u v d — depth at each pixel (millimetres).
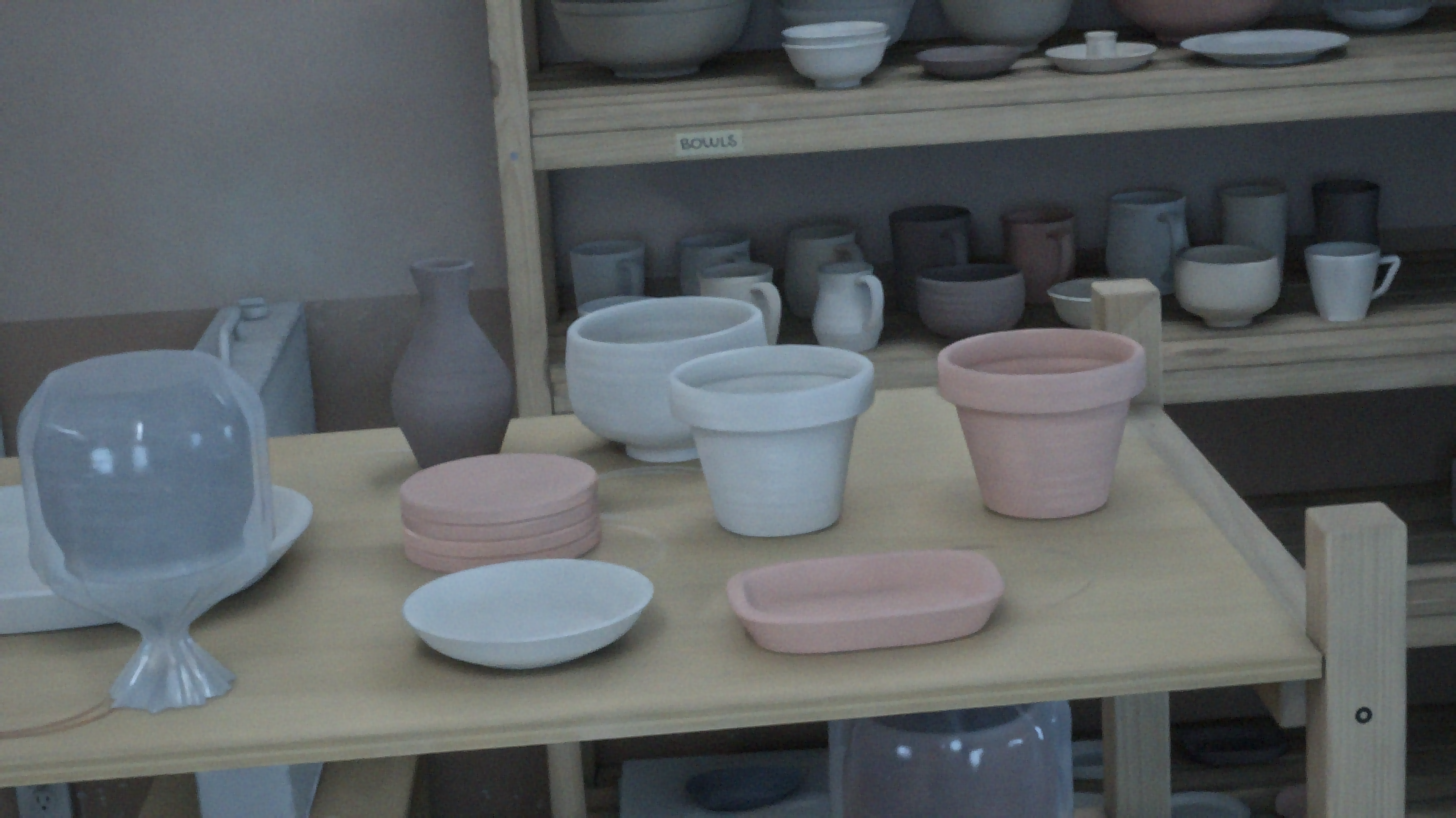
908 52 3294
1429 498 3515
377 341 3485
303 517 1467
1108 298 1721
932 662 1274
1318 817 1286
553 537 1446
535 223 2987
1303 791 3380
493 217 3450
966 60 3016
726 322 1678
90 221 3433
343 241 3451
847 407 1447
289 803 3030
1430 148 3470
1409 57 3016
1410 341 3060
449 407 1610
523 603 1365
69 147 3408
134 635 1381
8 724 1268
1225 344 3086
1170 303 3297
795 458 1451
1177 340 3130
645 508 1541
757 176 3449
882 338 3214
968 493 1530
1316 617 1263
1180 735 3608
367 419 3510
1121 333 1727
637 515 1529
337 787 3272
